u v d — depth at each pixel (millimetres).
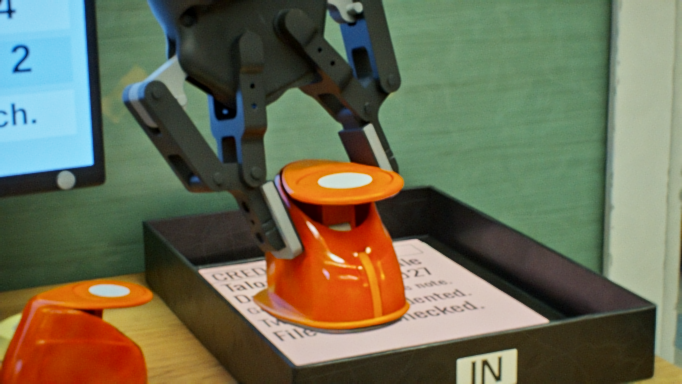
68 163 960
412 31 1196
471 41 1221
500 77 1240
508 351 876
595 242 1321
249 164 650
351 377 837
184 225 1124
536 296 1053
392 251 673
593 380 907
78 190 1116
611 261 1317
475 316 1009
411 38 1198
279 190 686
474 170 1252
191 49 638
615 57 1269
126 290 899
